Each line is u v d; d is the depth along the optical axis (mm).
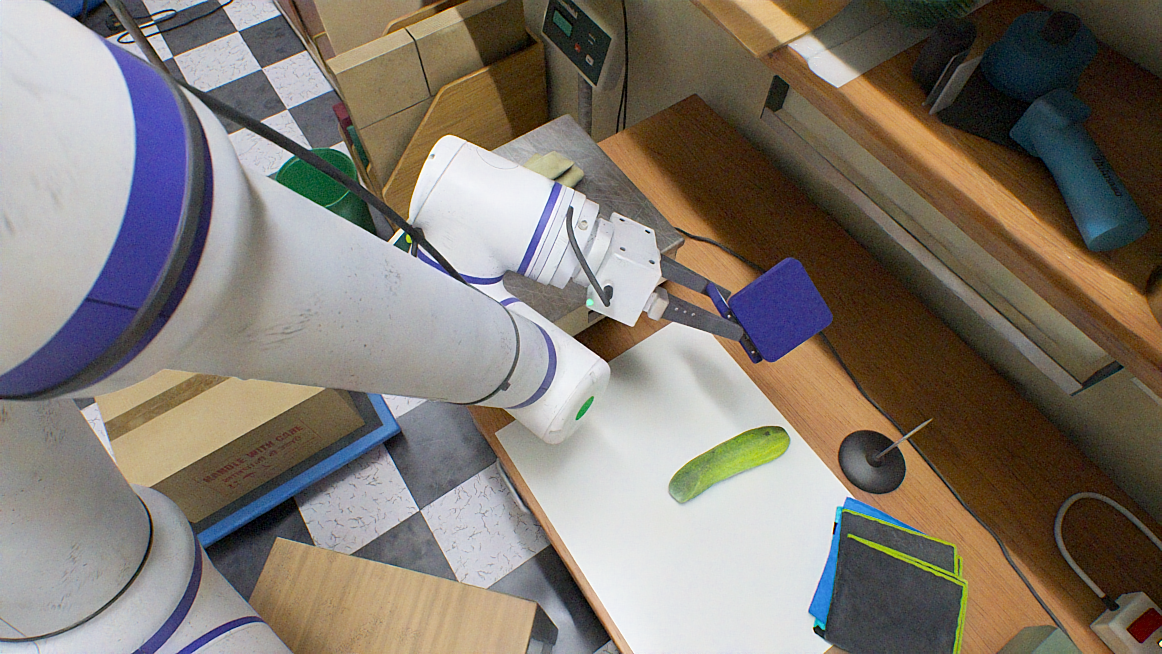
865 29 620
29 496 349
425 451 1642
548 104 1818
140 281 173
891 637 710
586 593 756
